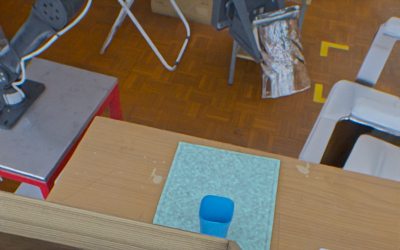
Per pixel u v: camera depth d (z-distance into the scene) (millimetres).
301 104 2227
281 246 836
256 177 930
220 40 2517
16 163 947
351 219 886
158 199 883
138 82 2244
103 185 895
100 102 1087
